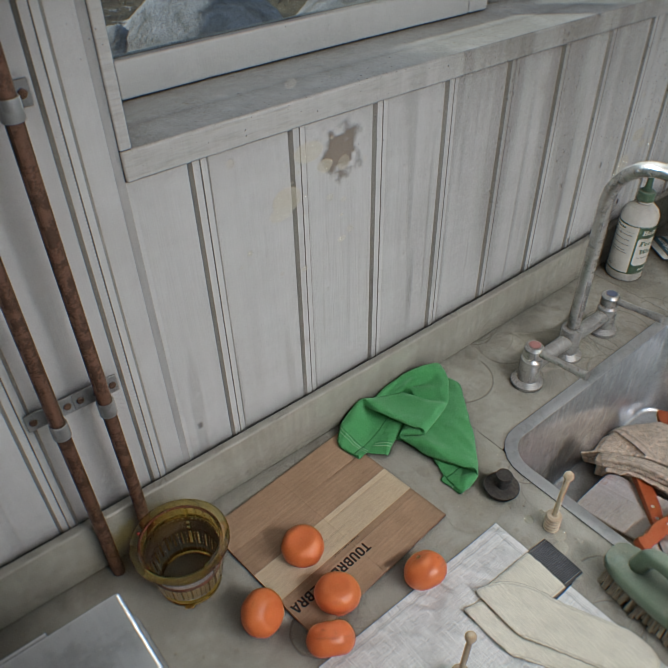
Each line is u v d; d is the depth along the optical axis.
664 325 1.168
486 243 1.046
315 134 0.721
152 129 0.618
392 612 0.767
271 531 0.853
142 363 0.725
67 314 0.591
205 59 0.707
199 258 0.704
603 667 0.708
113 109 0.556
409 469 0.933
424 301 1.022
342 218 0.814
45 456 0.698
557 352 1.060
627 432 1.186
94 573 0.813
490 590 0.776
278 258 0.778
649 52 1.076
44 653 0.488
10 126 0.477
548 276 1.202
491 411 1.017
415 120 0.810
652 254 1.352
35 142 0.536
